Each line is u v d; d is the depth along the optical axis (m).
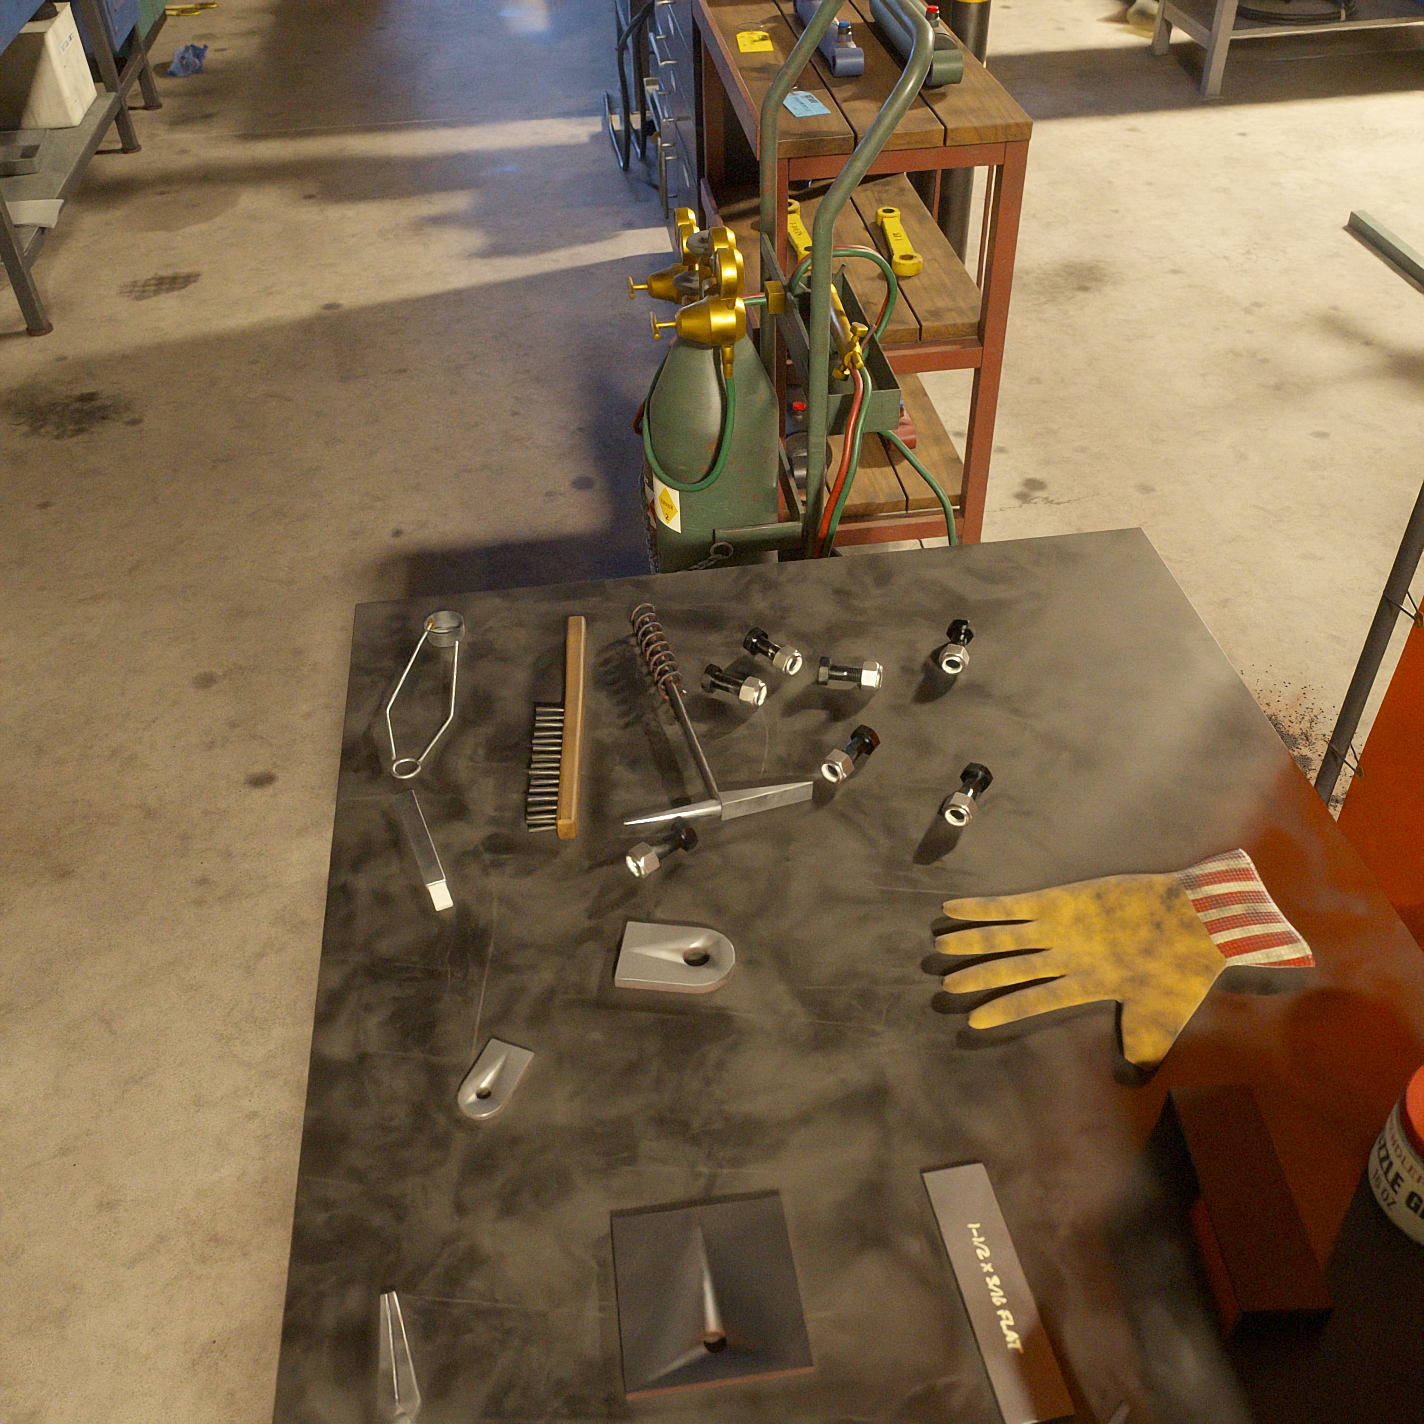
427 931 1.006
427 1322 0.790
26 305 3.697
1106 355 3.514
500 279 3.949
